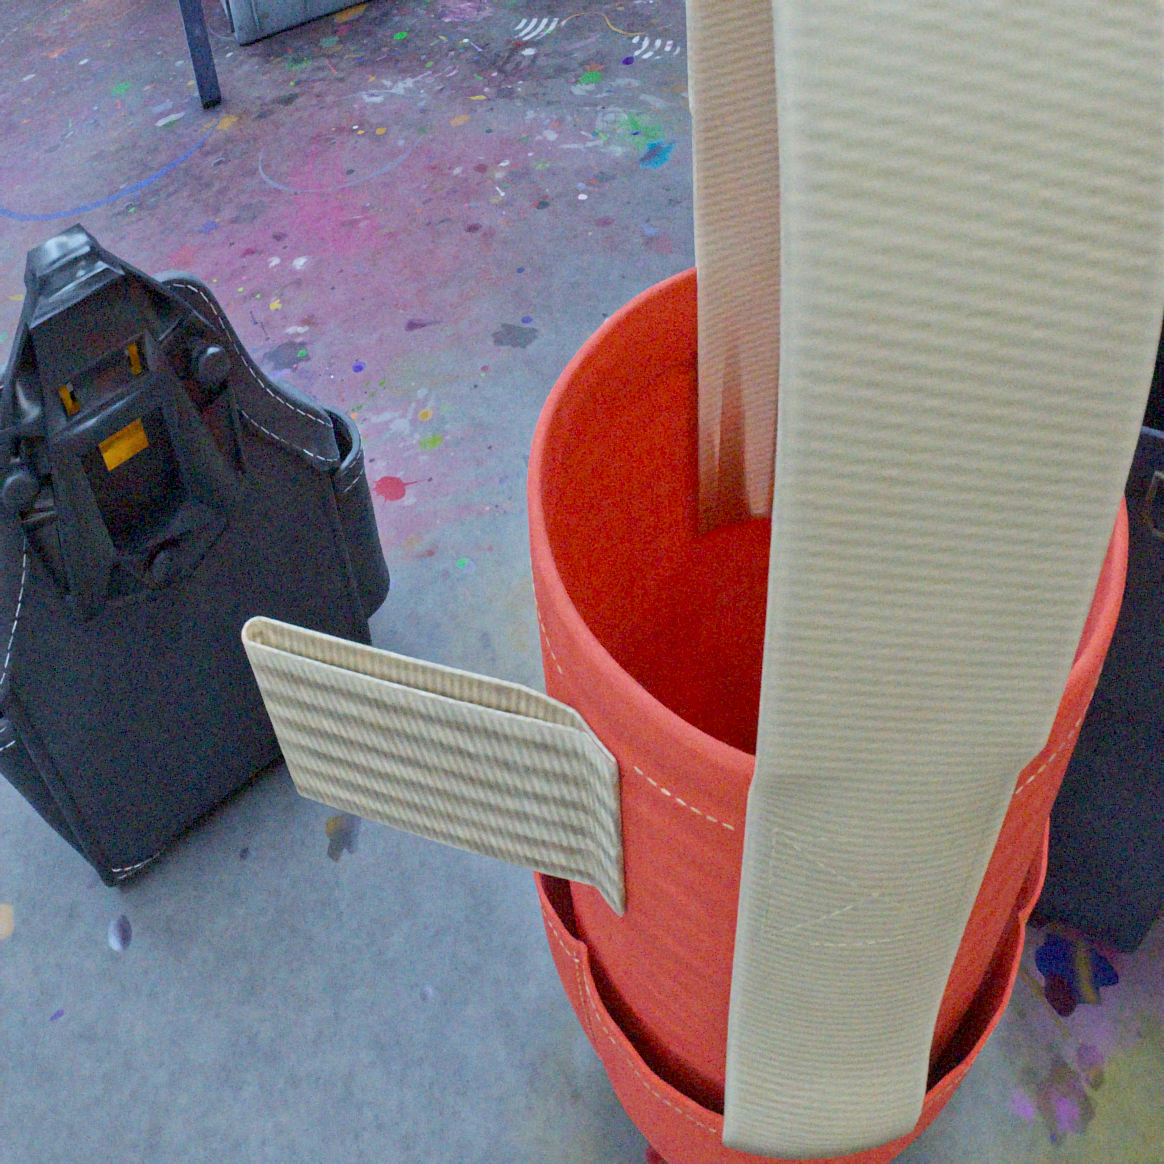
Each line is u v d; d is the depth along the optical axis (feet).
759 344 0.905
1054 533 0.384
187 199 3.120
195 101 3.754
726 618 1.091
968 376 0.353
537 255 2.574
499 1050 1.175
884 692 0.438
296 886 1.381
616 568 0.960
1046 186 0.328
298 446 1.343
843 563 0.401
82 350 1.047
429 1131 1.105
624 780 0.602
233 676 1.391
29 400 1.043
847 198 0.339
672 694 1.118
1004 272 0.337
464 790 0.693
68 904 1.375
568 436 0.799
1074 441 0.361
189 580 1.292
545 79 3.403
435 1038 1.195
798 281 0.348
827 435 0.370
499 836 0.709
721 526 1.005
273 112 3.539
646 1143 1.063
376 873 1.386
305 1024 1.223
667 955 0.666
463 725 0.652
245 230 2.902
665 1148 0.801
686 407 0.938
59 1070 1.178
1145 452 0.777
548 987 1.231
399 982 1.258
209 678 1.363
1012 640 0.416
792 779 0.476
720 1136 0.699
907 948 0.559
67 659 1.195
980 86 0.326
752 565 1.055
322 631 1.486
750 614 1.091
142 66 4.188
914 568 0.399
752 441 0.958
